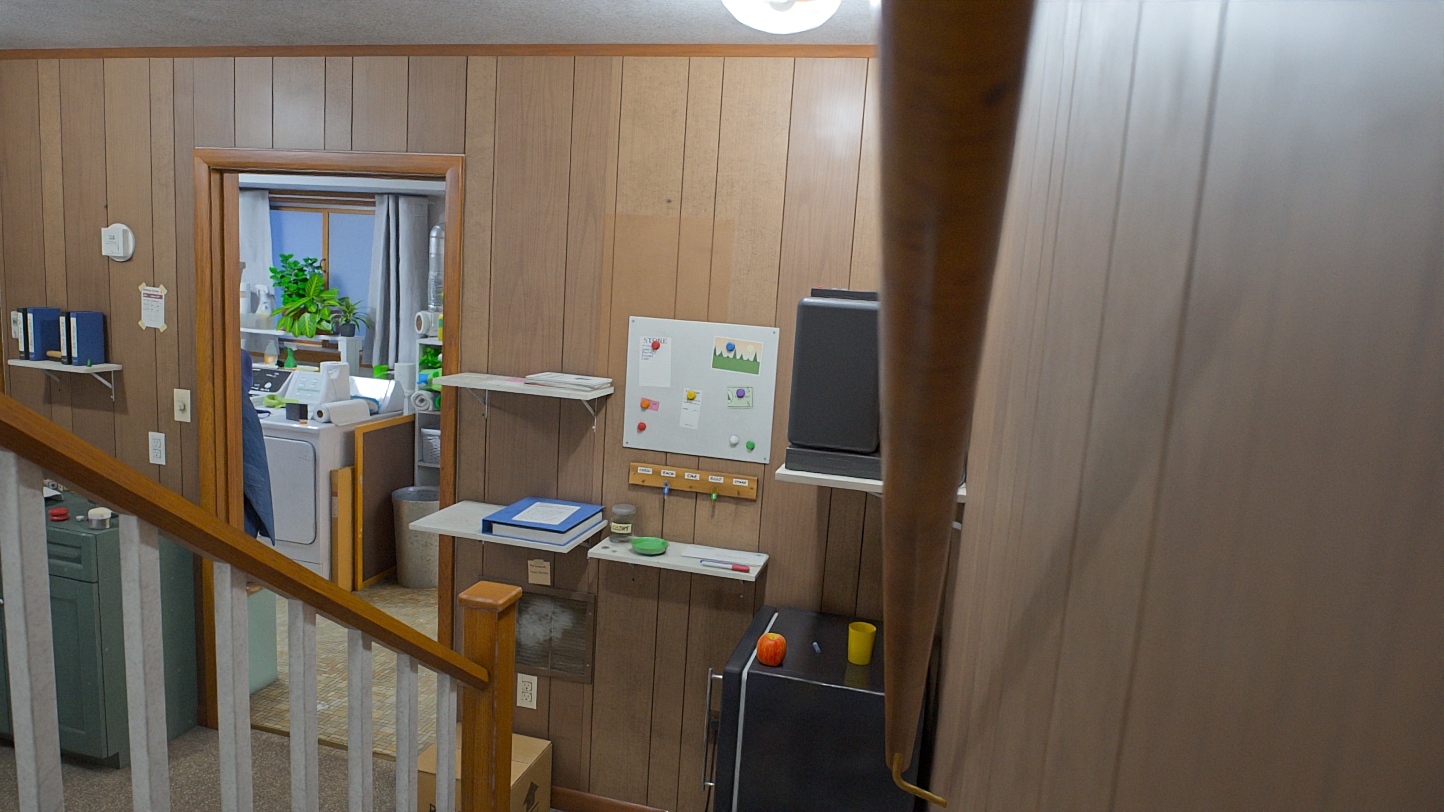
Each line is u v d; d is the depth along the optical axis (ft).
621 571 9.043
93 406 10.500
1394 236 0.484
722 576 8.087
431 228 17.553
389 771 10.060
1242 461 0.693
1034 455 2.152
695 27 7.550
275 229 18.786
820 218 8.086
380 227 17.651
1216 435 0.765
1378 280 0.498
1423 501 0.428
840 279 8.113
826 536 8.461
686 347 8.545
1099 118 1.637
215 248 9.834
